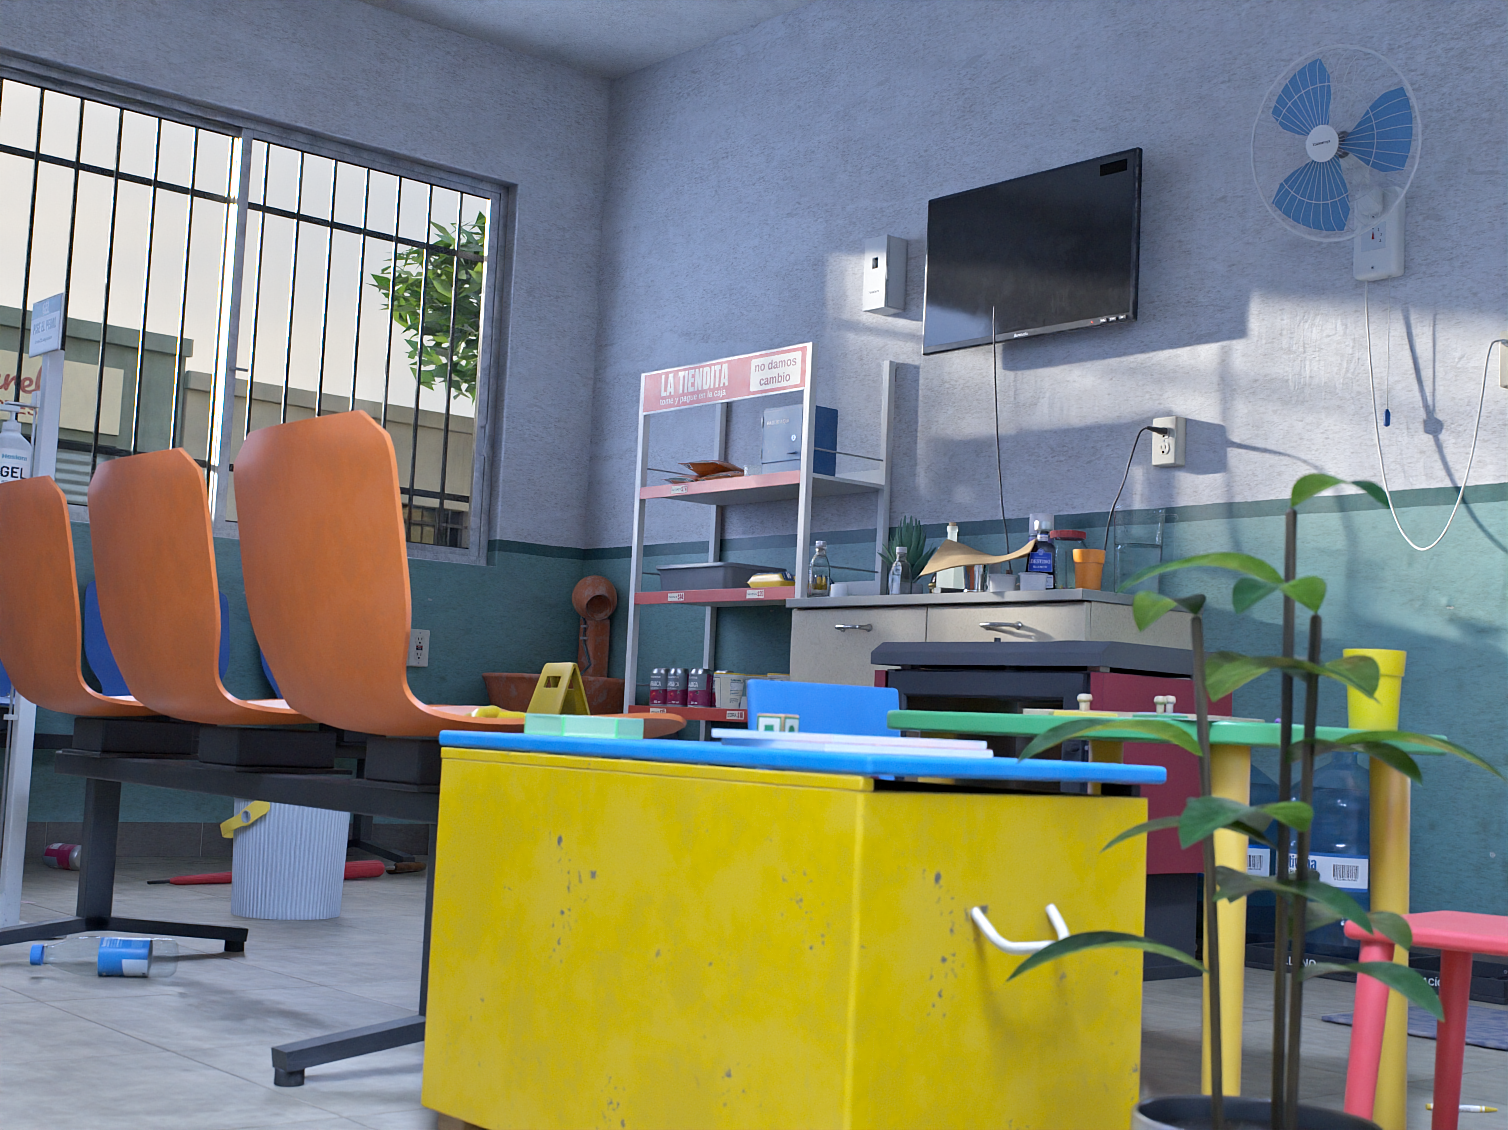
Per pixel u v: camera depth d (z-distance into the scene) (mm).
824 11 5819
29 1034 2513
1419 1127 2327
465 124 6275
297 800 2667
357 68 6019
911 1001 1583
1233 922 2056
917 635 4664
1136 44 4867
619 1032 1769
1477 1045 3017
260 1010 2793
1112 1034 1751
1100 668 3615
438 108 6209
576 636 6495
